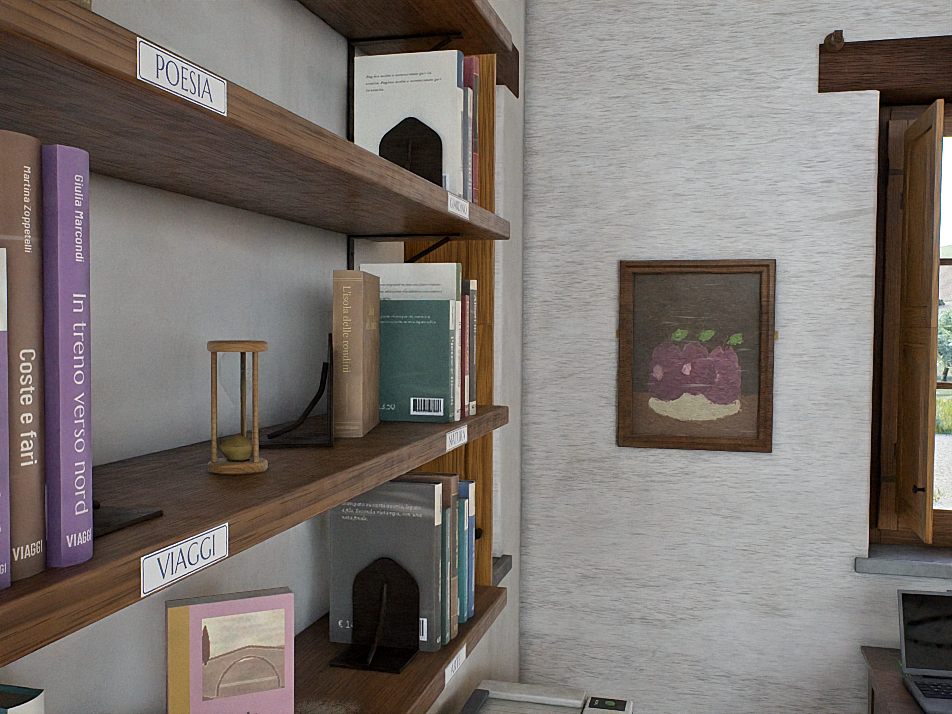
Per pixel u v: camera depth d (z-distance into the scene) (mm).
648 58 2794
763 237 2729
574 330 2882
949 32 2583
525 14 2883
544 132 2883
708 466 2793
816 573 2726
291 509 769
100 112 631
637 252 2824
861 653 2702
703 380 2780
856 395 2680
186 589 1066
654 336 2812
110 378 925
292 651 922
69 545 532
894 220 2781
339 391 1133
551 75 2870
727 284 2752
